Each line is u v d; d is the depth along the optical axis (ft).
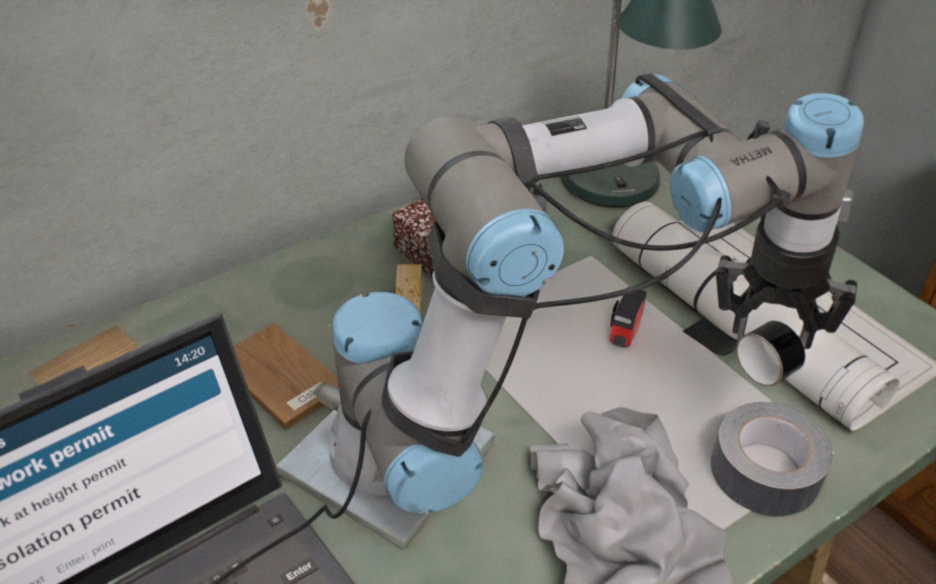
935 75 6.205
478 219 2.295
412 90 4.493
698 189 2.488
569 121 2.679
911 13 6.177
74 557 2.895
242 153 4.130
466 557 3.176
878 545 6.123
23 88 3.405
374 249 4.420
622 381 3.789
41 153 3.586
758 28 5.830
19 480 2.726
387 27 4.200
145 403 2.896
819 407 3.711
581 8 4.837
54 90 3.477
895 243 6.995
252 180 4.245
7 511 2.729
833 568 5.989
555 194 4.777
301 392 3.670
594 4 4.876
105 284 4.097
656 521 3.019
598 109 5.375
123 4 3.446
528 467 3.468
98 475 2.868
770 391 3.773
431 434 2.613
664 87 2.786
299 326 4.017
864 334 4.031
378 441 2.764
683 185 2.554
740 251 4.450
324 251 4.403
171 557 3.083
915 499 5.967
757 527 3.282
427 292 4.196
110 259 4.040
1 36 3.257
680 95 2.750
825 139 2.500
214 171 4.098
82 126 3.623
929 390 3.788
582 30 4.934
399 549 3.195
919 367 3.885
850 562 6.024
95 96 3.585
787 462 3.488
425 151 2.539
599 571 3.118
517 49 4.740
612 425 3.273
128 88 3.645
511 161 2.574
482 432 3.529
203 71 3.793
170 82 3.736
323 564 3.091
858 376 3.522
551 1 4.688
